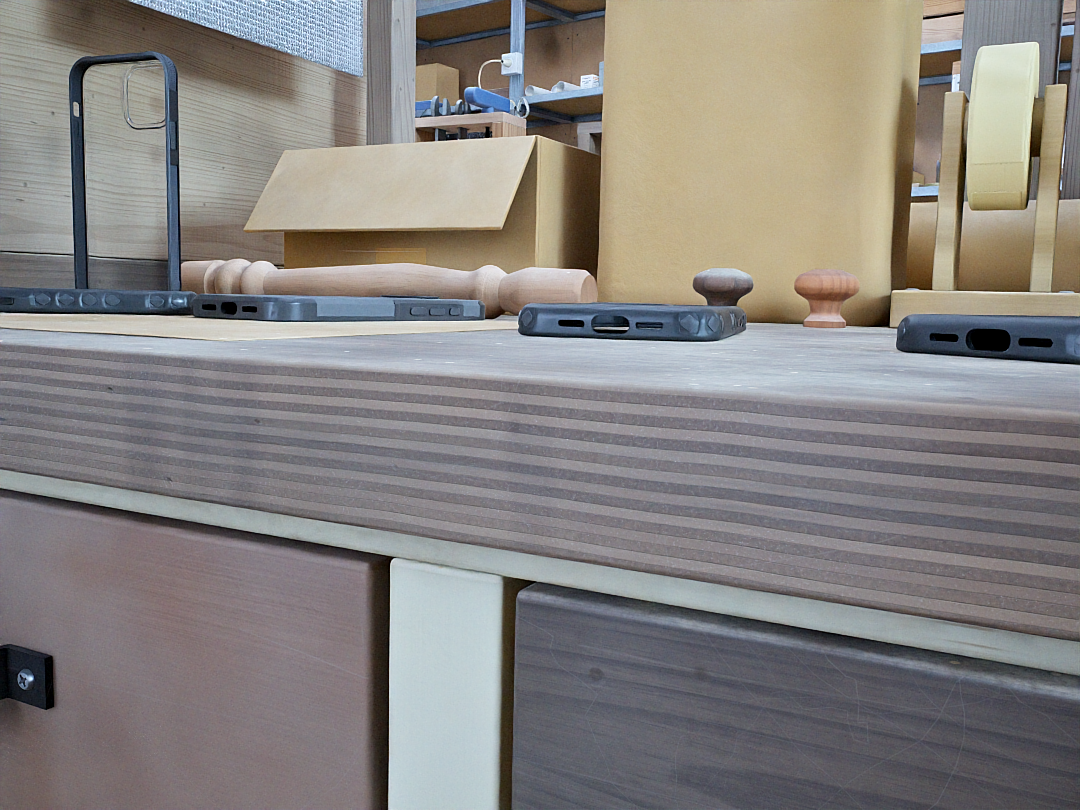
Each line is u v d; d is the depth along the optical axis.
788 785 0.222
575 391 0.191
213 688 0.304
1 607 0.350
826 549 0.171
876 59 0.638
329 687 0.282
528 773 0.253
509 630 0.260
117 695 0.325
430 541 0.264
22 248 0.805
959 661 0.208
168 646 0.312
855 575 0.169
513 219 0.736
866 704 0.212
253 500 0.233
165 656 0.313
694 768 0.232
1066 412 0.153
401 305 0.520
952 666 0.206
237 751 0.302
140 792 0.324
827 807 0.218
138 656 0.319
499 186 0.707
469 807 0.265
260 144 1.029
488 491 0.202
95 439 0.257
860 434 0.167
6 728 0.355
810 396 0.171
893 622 0.210
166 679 0.313
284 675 0.290
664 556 0.186
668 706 0.234
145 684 0.318
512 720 0.265
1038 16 0.894
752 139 0.682
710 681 0.228
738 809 0.228
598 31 4.591
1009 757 0.200
